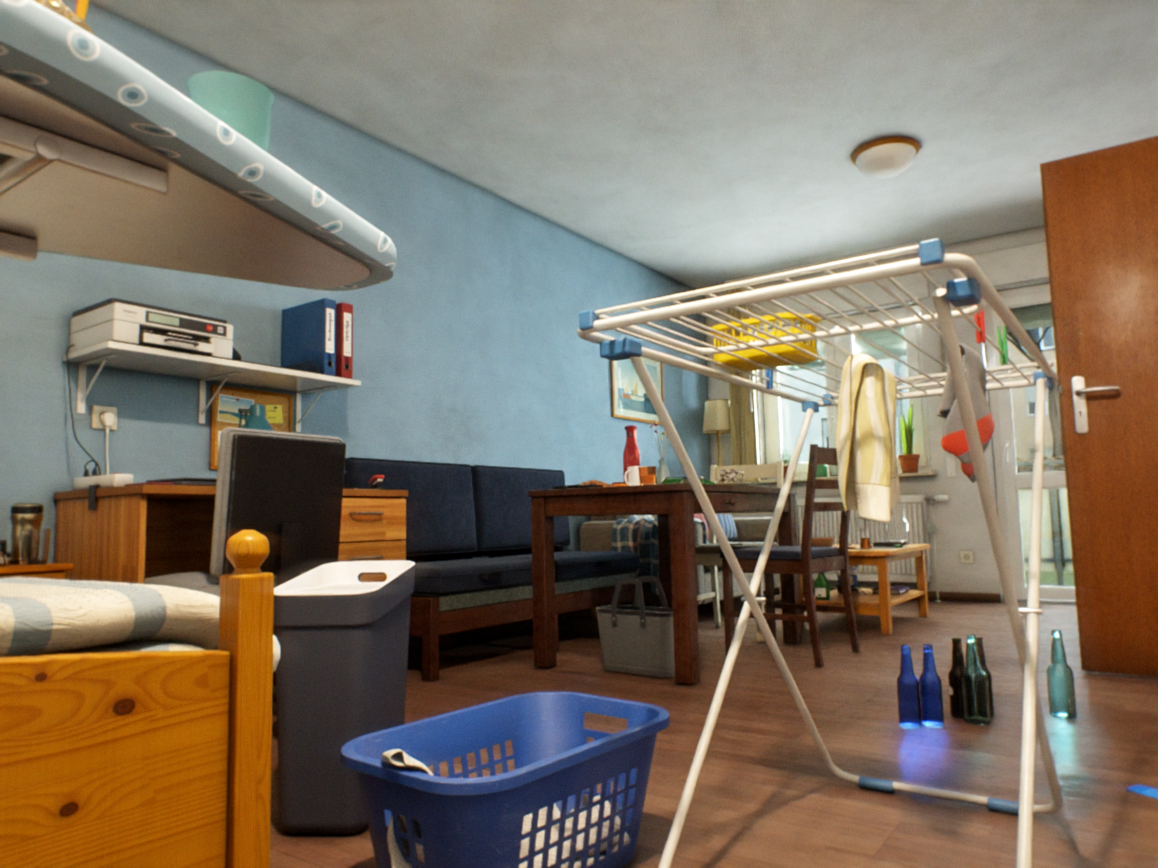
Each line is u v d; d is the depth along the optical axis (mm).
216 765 871
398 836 1219
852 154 4159
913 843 1485
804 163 4270
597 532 4858
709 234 5314
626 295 5697
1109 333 3005
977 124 3881
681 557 2968
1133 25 3111
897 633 4058
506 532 4223
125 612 881
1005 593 1243
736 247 5584
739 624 1530
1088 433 3022
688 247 5561
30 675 735
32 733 733
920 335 5798
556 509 3331
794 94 3566
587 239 5340
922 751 2053
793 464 1813
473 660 3546
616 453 5431
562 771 1254
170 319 2652
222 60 3209
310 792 1577
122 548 2337
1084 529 3008
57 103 432
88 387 2682
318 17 2951
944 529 5522
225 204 572
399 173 3994
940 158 4246
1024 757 1125
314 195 617
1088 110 3768
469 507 4031
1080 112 3786
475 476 4131
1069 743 2095
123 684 800
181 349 2681
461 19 2981
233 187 551
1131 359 2959
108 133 466
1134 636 2897
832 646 3706
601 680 3045
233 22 2969
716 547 4021
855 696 2685
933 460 5594
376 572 1928
